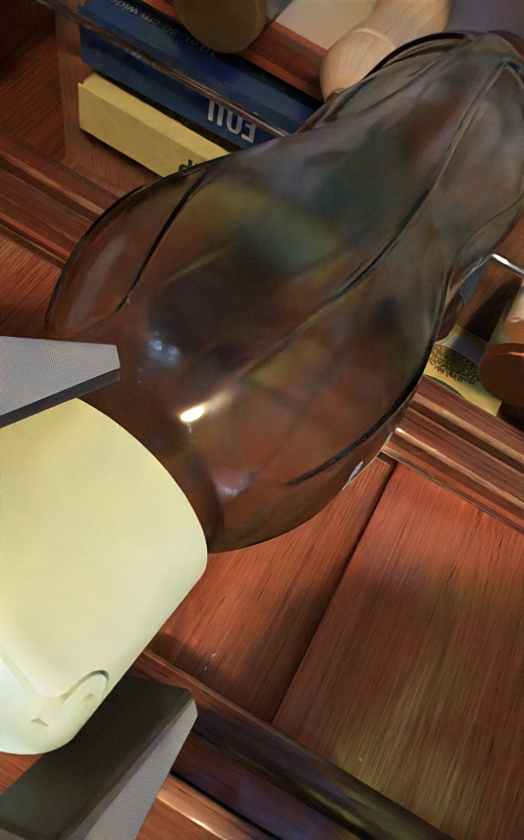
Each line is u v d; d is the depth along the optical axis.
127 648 0.102
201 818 0.247
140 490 0.103
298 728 0.364
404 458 0.441
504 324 0.631
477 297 0.693
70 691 0.093
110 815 0.098
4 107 0.684
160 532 0.104
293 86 0.590
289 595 0.404
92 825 0.095
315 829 0.332
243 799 0.331
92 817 0.097
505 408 0.806
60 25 0.683
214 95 0.547
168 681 0.334
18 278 0.457
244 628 0.391
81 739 0.110
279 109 0.571
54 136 0.795
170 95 0.613
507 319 0.590
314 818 0.334
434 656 0.395
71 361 0.094
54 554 0.093
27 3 0.633
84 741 0.109
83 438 0.102
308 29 0.572
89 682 0.096
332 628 0.390
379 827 0.325
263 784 0.336
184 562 0.110
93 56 0.622
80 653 0.093
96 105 0.669
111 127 0.683
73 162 0.841
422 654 0.394
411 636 0.397
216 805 0.250
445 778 0.368
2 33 0.625
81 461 0.100
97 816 0.097
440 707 0.384
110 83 0.667
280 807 0.333
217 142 0.669
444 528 0.430
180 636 0.383
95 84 0.662
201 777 0.332
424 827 0.330
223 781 0.333
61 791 0.100
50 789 0.100
